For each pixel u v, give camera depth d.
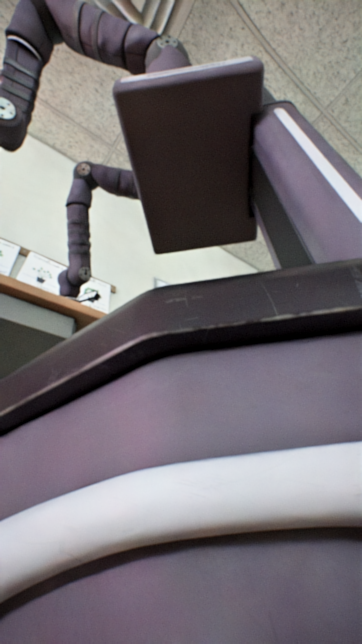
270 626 0.079
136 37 0.820
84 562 0.093
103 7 2.126
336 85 2.508
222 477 0.084
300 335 0.129
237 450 0.102
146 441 0.111
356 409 0.107
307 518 0.081
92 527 0.088
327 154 0.557
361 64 2.442
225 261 3.418
